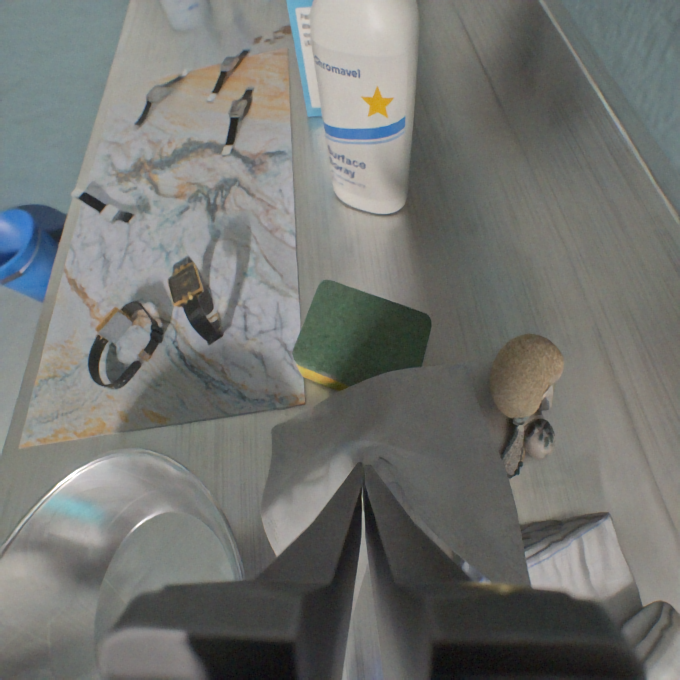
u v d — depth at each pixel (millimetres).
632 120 219
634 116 220
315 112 389
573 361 264
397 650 63
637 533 217
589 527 198
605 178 238
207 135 399
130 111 437
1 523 258
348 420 243
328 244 325
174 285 262
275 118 397
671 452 211
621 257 234
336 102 246
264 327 296
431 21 454
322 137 380
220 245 333
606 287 254
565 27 263
